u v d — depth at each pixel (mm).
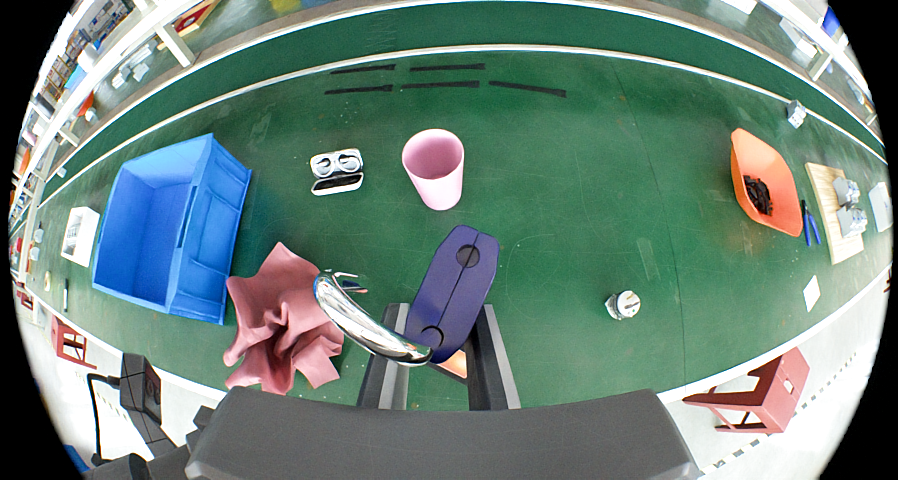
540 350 421
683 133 519
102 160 700
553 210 485
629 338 412
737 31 667
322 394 418
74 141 787
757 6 798
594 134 526
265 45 712
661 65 585
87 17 3565
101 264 385
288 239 503
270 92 631
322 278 63
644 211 473
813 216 427
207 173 404
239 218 515
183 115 663
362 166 516
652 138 518
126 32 382
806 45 635
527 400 399
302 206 521
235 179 506
